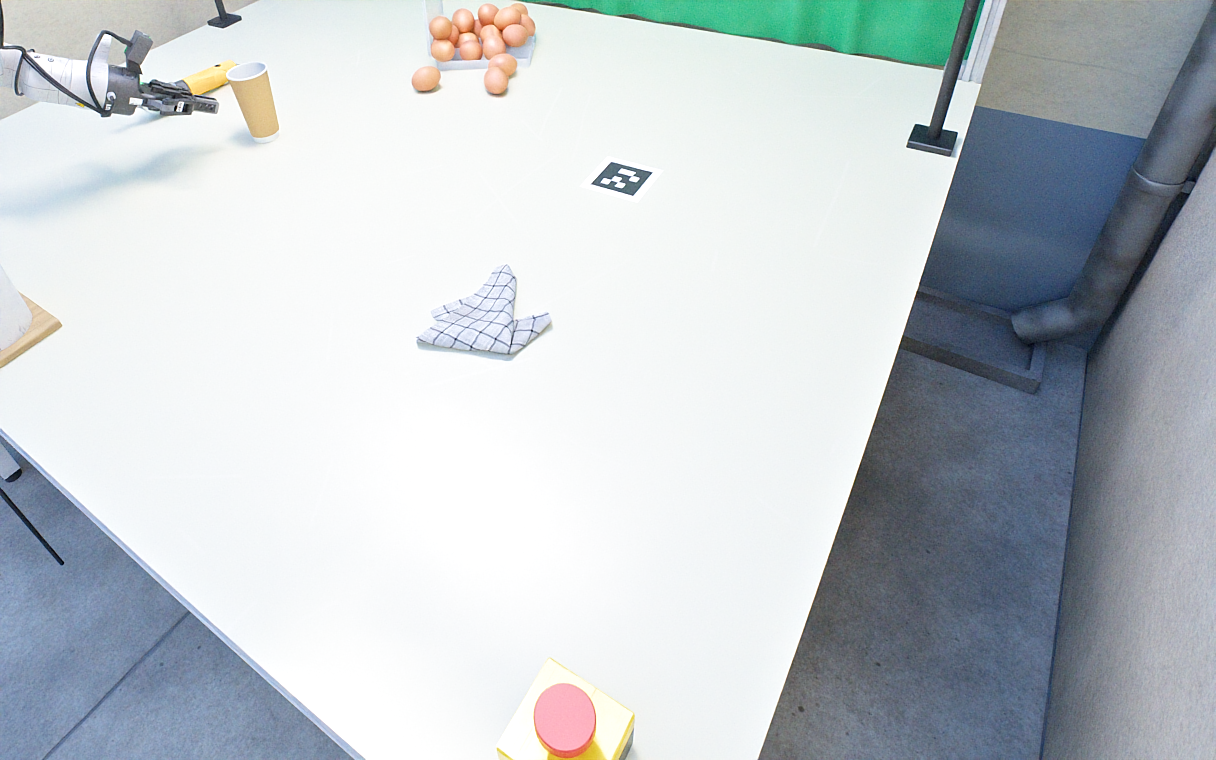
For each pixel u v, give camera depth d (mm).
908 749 1080
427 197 1085
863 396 726
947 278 1761
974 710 1111
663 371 778
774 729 1120
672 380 767
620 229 980
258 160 1220
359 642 581
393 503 681
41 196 1195
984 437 1495
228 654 1290
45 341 907
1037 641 1179
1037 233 1579
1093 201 1479
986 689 1132
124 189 1187
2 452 1595
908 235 915
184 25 2259
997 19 1138
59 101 1070
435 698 543
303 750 1158
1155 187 1300
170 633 1334
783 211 978
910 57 1280
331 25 1691
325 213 1076
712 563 606
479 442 728
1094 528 1194
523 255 956
